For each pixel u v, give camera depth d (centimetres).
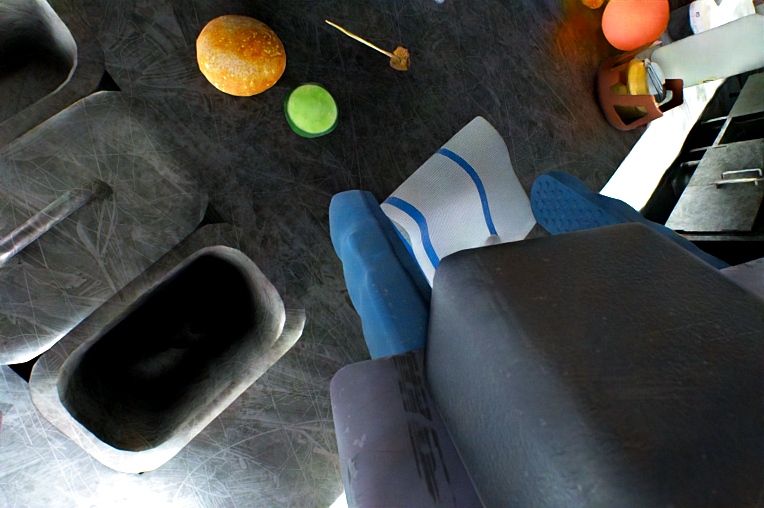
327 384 29.3
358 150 30.0
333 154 29.1
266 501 27.1
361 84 29.9
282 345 27.3
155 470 23.5
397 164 31.6
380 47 30.6
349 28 29.2
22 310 19.9
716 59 43.9
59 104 20.2
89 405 22.9
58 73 27.1
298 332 27.9
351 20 29.3
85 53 20.7
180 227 23.8
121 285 22.2
